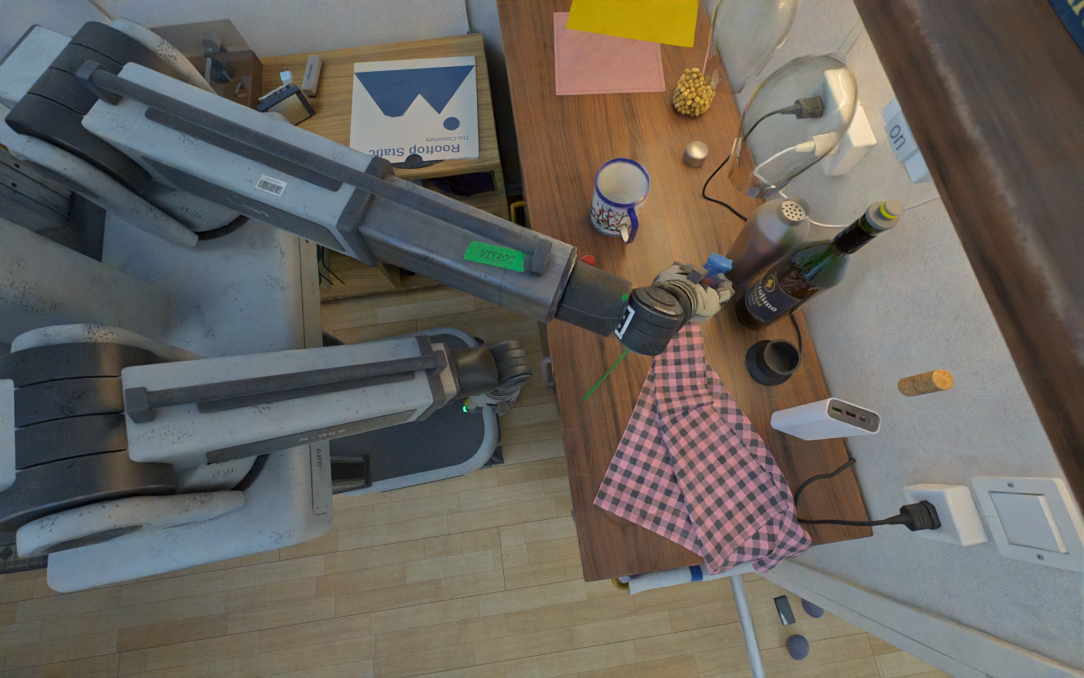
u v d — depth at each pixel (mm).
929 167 190
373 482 1279
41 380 323
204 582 1446
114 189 435
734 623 1408
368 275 1641
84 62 379
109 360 352
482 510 1503
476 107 1068
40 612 1424
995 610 507
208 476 421
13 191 495
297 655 1389
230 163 405
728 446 695
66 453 314
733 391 722
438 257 417
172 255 548
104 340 363
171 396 343
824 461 692
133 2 977
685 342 734
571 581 1442
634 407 716
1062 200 161
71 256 429
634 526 667
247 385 374
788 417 656
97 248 547
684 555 656
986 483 488
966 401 506
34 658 1389
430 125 1055
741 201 819
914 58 190
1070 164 165
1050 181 163
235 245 551
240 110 418
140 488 337
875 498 671
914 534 607
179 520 396
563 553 1465
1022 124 170
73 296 423
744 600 1423
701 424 705
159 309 520
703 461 689
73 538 314
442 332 1401
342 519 1497
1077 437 151
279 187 405
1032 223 158
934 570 583
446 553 1467
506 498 1513
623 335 452
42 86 393
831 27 627
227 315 526
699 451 693
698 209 815
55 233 546
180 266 544
